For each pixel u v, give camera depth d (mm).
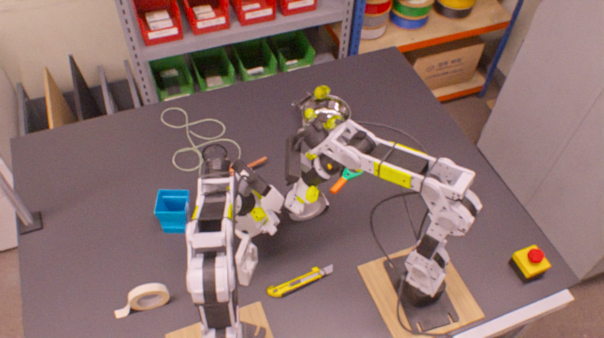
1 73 2173
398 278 1364
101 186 1542
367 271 1385
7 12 2071
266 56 2365
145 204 1507
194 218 1010
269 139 1677
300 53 2456
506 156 2418
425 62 2636
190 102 1770
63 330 1271
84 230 1447
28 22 2134
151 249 1417
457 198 1030
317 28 2715
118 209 1493
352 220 1495
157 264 1389
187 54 2433
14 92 2301
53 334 1264
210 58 2372
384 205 1531
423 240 1134
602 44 1760
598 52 1784
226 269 921
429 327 1284
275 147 1657
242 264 1296
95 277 1360
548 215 2251
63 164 1588
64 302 1315
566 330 2113
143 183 1553
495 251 1446
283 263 1403
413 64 2644
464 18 2526
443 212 1031
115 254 1404
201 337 1174
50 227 1450
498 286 1380
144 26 2004
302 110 1668
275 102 1782
